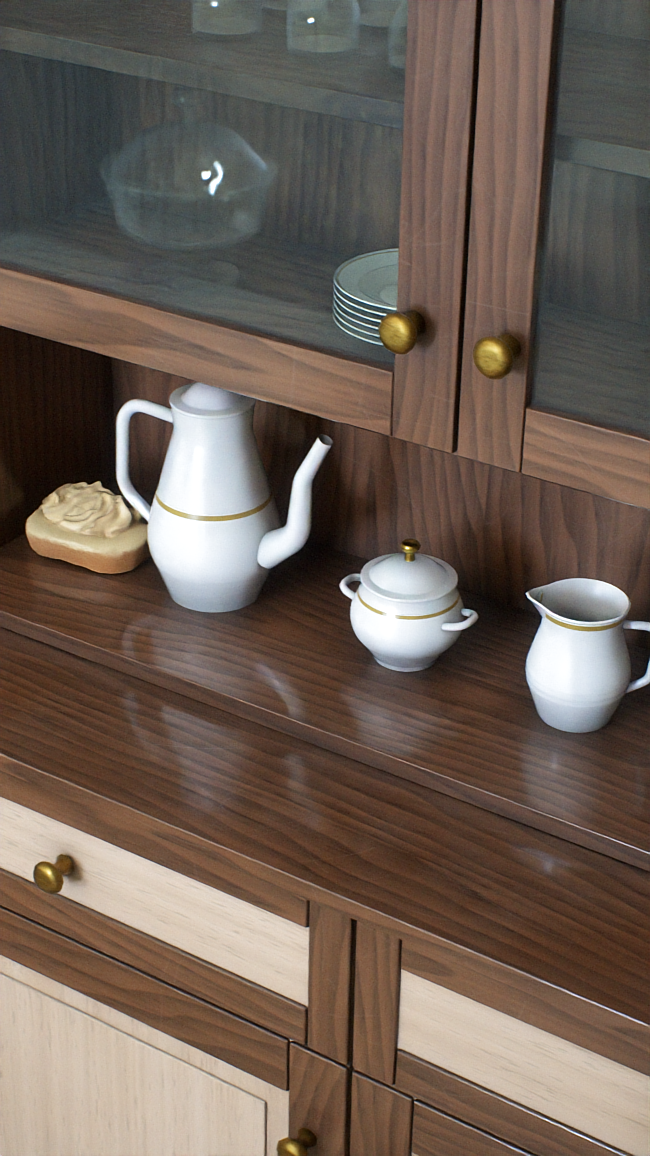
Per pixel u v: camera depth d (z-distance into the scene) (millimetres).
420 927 1384
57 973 1663
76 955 1638
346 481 1793
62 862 1588
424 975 1418
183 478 1670
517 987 1353
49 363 1813
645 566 1653
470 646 1684
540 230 1256
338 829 1482
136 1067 1657
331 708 1595
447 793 1521
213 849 1468
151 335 1469
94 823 1553
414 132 1272
